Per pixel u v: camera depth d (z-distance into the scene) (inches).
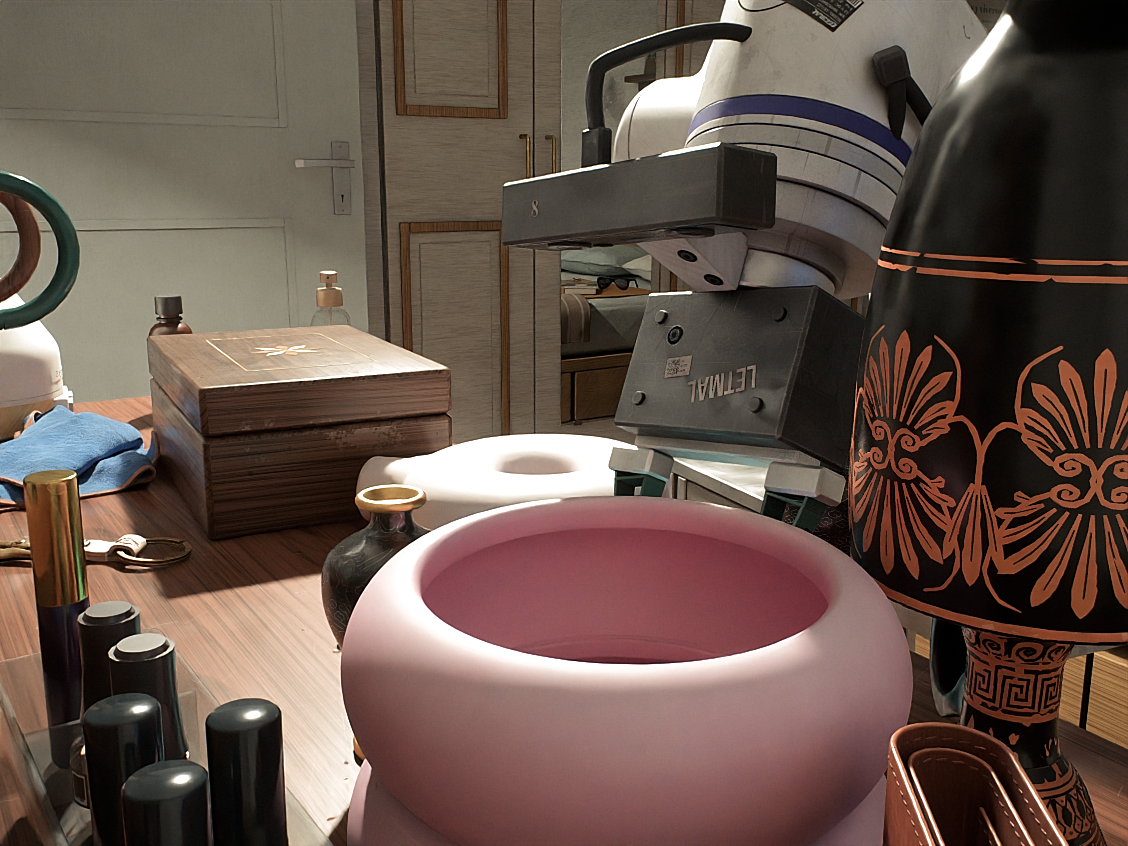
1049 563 11.40
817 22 17.38
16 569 23.87
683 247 16.91
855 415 13.36
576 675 9.75
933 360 11.78
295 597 22.32
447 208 102.97
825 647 10.34
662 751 9.37
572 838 9.53
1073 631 11.56
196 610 21.65
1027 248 11.10
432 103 100.23
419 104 99.58
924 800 8.56
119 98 81.32
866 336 13.07
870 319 12.97
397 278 101.58
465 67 101.10
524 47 104.16
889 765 9.06
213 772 11.50
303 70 88.09
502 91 103.43
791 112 17.14
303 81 88.25
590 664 9.88
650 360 18.83
